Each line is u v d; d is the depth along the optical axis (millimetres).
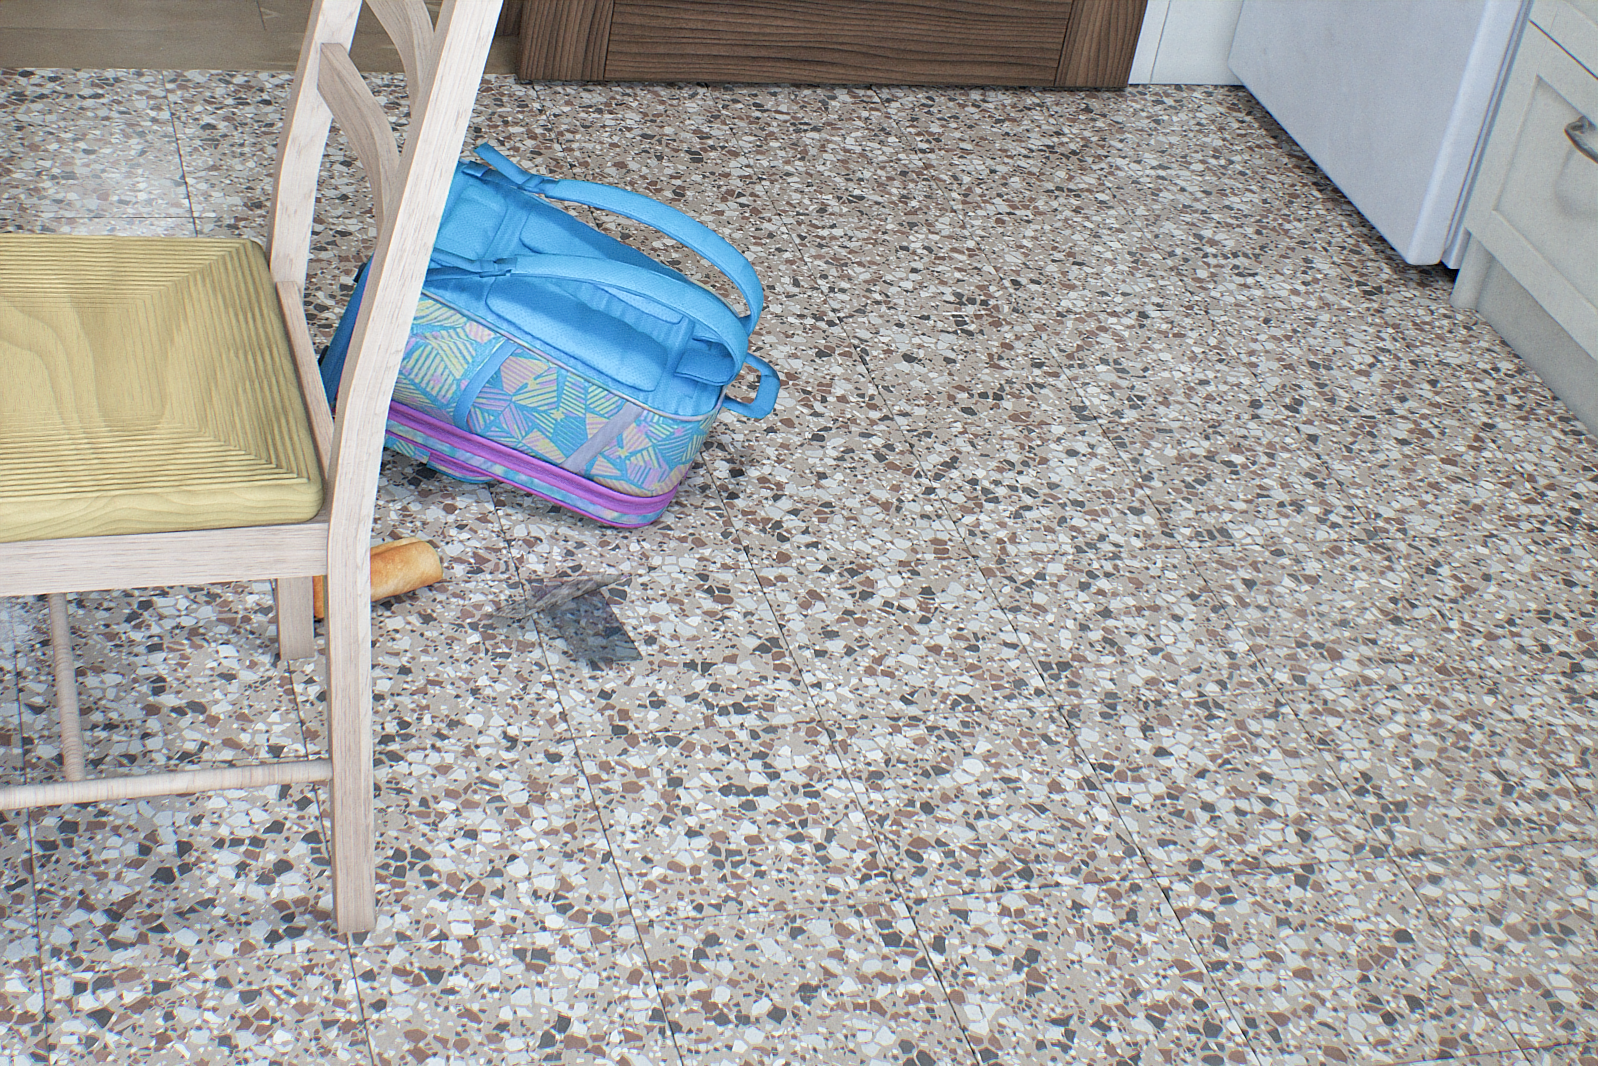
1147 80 4099
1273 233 3738
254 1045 2199
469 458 2866
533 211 2978
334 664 2171
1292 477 3196
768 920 2416
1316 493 3174
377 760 2519
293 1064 2188
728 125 3768
